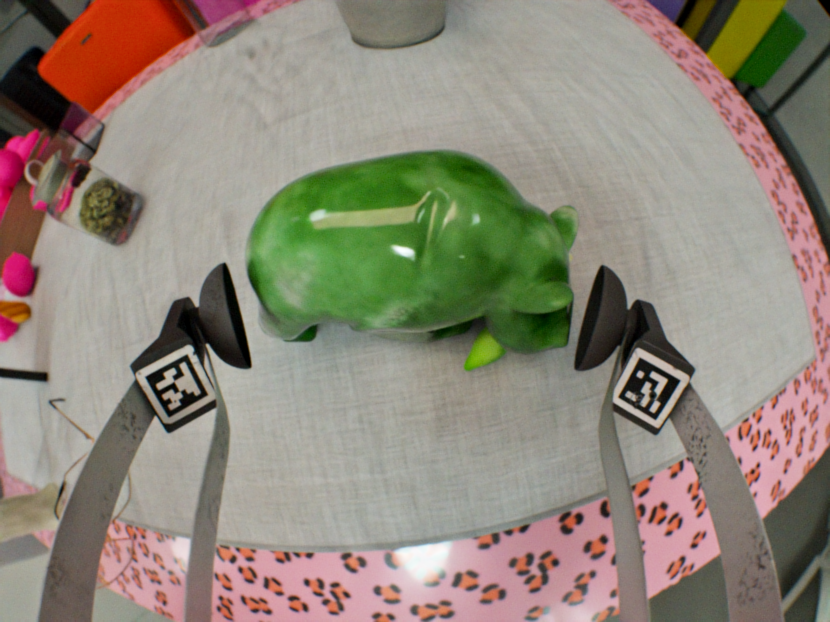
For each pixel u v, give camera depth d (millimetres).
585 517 123
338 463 142
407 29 174
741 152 145
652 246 143
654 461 122
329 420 146
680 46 177
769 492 97
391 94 182
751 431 112
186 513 144
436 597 123
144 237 189
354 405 147
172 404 65
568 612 110
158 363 62
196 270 173
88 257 201
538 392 138
